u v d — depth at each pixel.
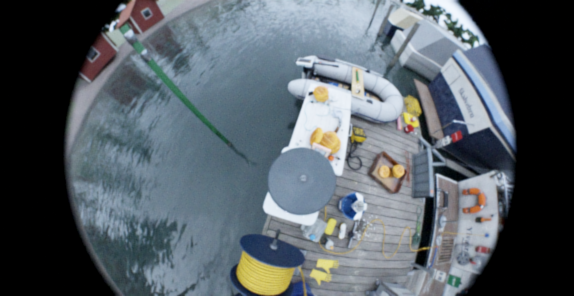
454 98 1.577
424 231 1.630
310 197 0.330
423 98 2.249
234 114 2.456
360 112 1.714
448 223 1.256
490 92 0.708
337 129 1.128
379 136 1.811
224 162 2.118
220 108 2.519
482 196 0.863
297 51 3.276
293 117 2.425
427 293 0.848
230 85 2.761
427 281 0.945
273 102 2.552
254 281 0.522
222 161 2.123
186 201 1.860
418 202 1.440
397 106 1.606
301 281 1.148
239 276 0.571
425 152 1.433
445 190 1.470
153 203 1.791
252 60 3.116
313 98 1.322
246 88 2.707
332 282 1.136
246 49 3.372
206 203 1.870
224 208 1.857
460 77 1.335
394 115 1.619
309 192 0.330
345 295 1.051
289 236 1.357
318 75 2.236
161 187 1.915
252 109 2.493
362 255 1.245
